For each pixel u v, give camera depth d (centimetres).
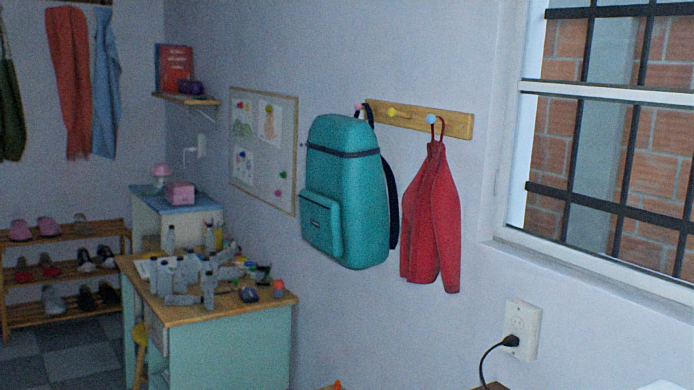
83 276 305.2
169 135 336.3
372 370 181.3
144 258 249.2
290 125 211.0
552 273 122.7
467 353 145.7
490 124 134.9
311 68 198.5
